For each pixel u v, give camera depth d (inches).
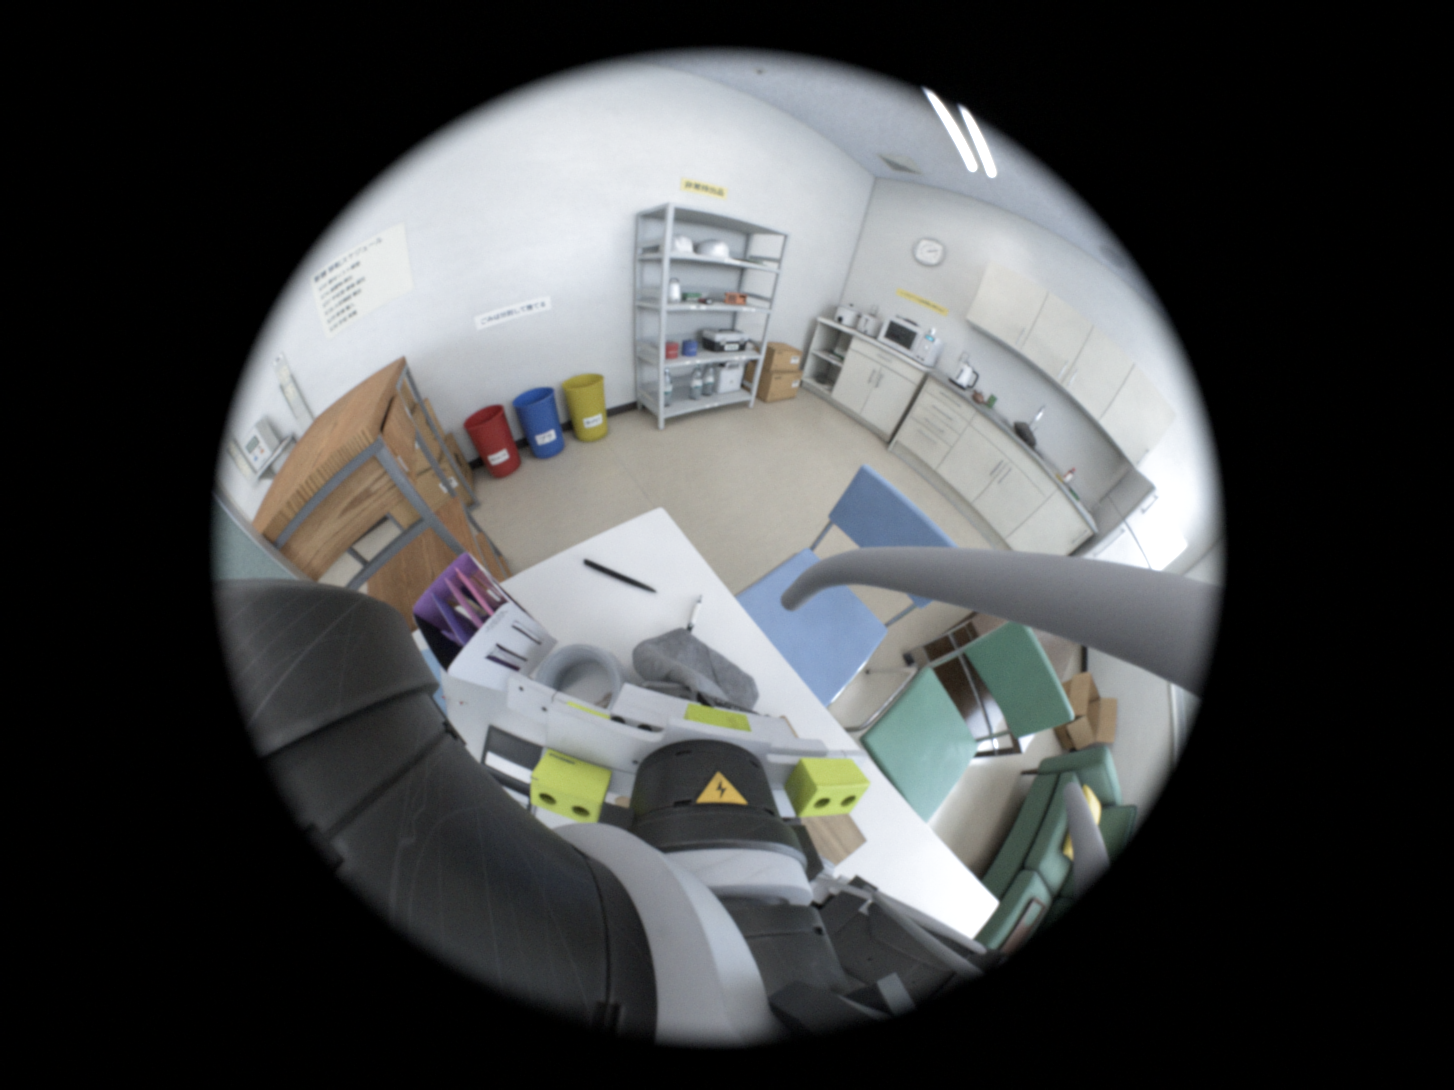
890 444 91.12
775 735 4.70
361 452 8.23
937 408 64.57
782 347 80.93
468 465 54.78
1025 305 27.52
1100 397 21.38
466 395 43.77
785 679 14.47
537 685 4.32
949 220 29.16
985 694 33.07
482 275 26.26
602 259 39.00
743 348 71.74
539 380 54.44
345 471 7.58
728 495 61.49
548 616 14.69
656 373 74.31
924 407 68.05
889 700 24.79
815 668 25.18
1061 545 43.74
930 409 66.69
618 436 70.50
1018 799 22.34
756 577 50.20
